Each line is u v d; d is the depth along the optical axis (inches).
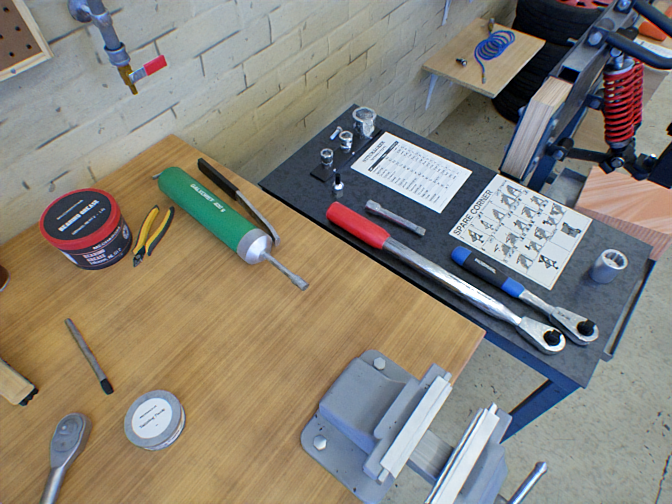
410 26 60.78
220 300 27.97
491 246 32.22
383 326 26.90
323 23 45.81
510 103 89.28
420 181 35.98
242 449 22.95
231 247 28.90
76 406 24.25
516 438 56.59
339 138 36.84
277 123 48.21
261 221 30.38
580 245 32.27
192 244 30.49
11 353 26.02
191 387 24.81
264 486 21.97
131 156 35.39
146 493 21.84
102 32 26.75
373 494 21.26
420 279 30.65
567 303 29.55
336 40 49.04
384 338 26.45
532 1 76.37
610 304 29.50
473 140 88.90
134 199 32.88
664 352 63.18
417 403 19.40
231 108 41.48
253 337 26.51
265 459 22.67
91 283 28.73
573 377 26.68
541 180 62.27
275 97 45.72
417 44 65.23
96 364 25.29
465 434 18.81
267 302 27.87
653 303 67.66
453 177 36.22
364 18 51.16
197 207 29.86
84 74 29.25
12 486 22.07
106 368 25.47
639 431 57.10
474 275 30.82
